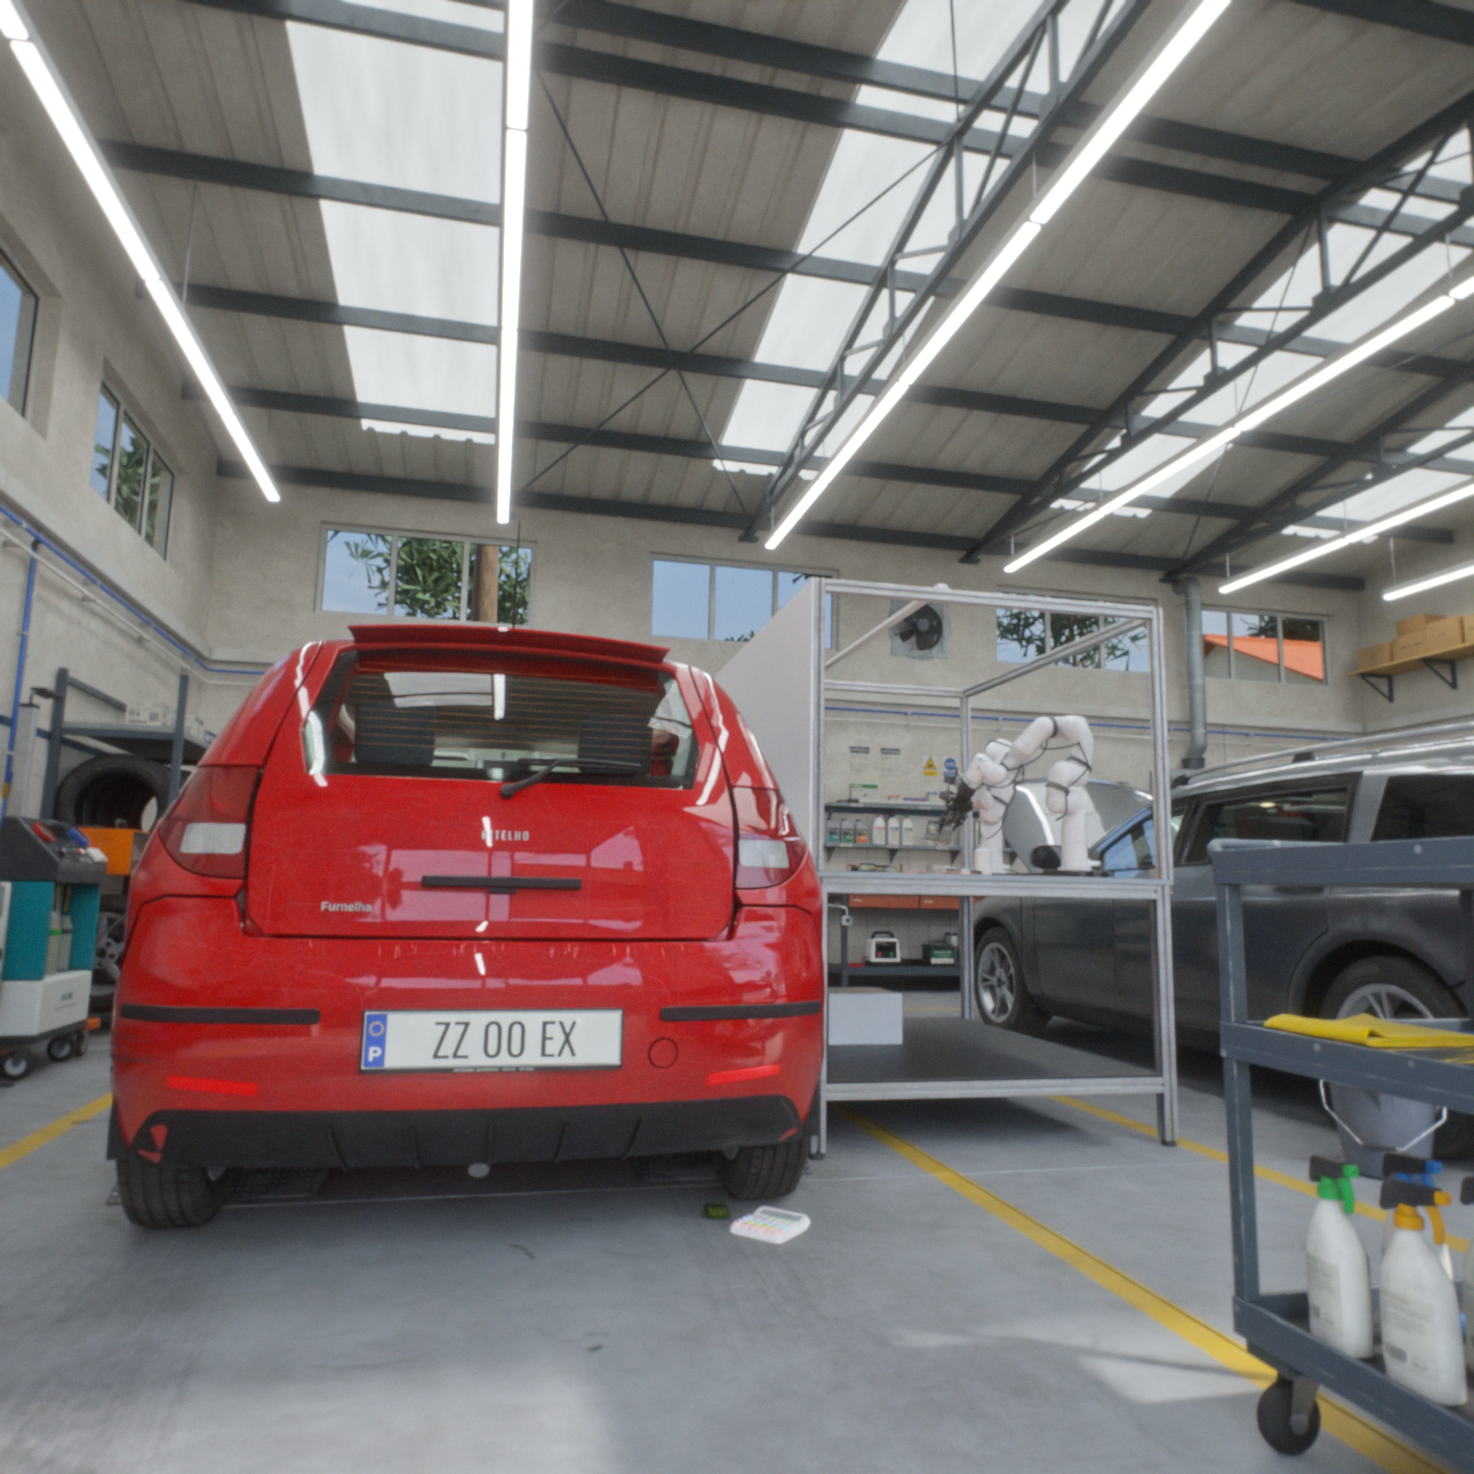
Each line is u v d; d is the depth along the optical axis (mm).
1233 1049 1641
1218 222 6208
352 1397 1659
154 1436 1531
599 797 2385
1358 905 3601
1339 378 7699
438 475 8852
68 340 5564
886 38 4989
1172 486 9169
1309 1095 4439
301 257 6413
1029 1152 3347
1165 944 3559
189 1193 2316
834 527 9674
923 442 8422
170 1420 1577
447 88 5273
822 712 3383
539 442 8342
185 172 5594
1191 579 10334
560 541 9189
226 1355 1798
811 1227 2550
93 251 5826
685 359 7262
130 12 4895
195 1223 2420
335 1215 2571
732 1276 2214
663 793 2448
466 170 5801
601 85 5268
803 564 9690
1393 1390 1327
